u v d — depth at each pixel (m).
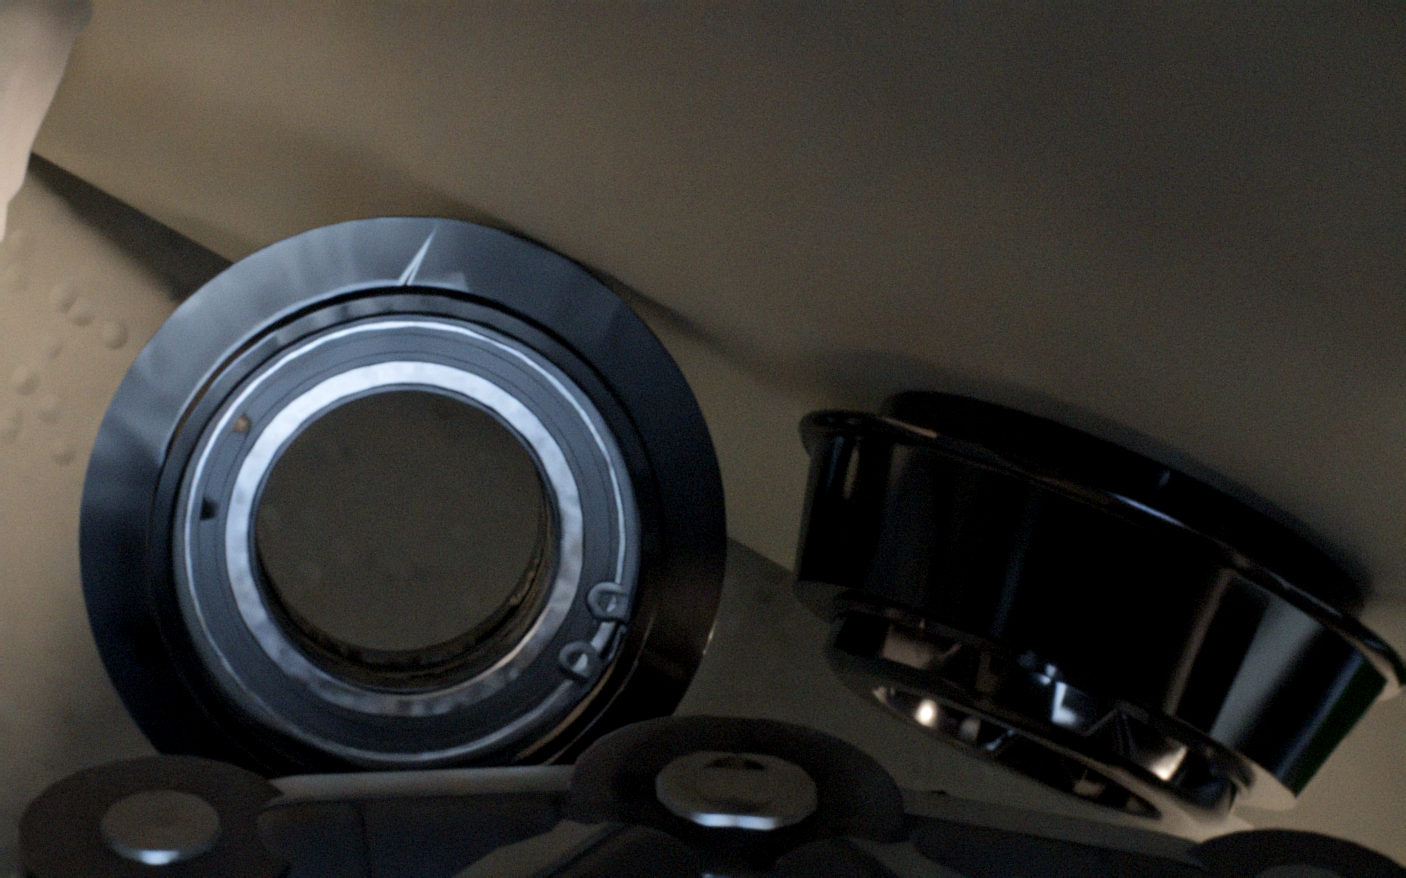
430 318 0.287
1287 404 0.235
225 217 0.341
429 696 0.292
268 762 0.286
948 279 0.242
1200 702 0.264
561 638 0.293
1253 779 0.276
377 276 0.286
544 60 0.233
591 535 0.292
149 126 0.314
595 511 0.292
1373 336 0.211
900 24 0.193
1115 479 0.266
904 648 0.272
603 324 0.289
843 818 0.208
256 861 0.201
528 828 0.205
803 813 0.207
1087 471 0.267
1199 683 0.264
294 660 0.290
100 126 0.324
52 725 0.368
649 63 0.223
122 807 0.204
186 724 0.289
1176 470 0.268
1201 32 0.174
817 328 0.275
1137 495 0.266
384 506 0.385
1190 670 0.263
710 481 0.292
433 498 0.388
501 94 0.247
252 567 0.289
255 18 0.258
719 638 0.408
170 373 0.285
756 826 0.206
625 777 0.210
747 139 0.230
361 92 0.265
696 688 0.407
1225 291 0.216
